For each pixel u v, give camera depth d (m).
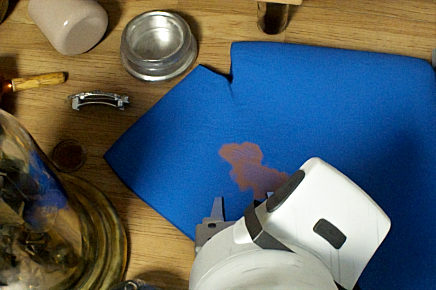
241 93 0.679
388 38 0.737
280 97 0.662
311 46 0.682
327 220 0.320
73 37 0.690
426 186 0.594
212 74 0.699
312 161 0.328
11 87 0.685
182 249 0.627
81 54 0.738
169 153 0.664
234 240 0.320
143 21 0.720
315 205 0.318
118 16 0.762
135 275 0.616
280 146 0.655
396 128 0.637
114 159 0.663
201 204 0.634
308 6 0.762
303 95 0.658
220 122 0.675
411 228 0.586
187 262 0.621
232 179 0.642
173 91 0.694
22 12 0.772
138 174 0.655
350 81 0.656
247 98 0.675
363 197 0.325
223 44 0.737
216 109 0.682
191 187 0.644
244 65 0.670
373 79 0.651
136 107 0.702
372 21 0.748
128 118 0.696
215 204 0.487
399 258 0.582
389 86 0.644
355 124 0.657
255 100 0.671
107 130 0.690
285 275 0.280
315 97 0.657
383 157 0.636
